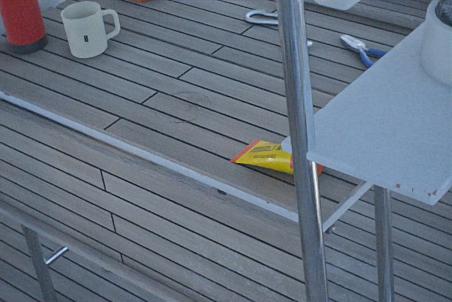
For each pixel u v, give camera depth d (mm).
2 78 1994
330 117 1258
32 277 2600
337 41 1946
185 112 1798
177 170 1693
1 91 1971
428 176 1132
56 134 1851
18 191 2088
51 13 2215
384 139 1203
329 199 1533
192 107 1809
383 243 1816
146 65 1961
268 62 1910
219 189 1681
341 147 1201
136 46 2033
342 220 2629
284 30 1111
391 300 1900
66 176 1910
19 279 2600
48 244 2706
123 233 1876
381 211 1773
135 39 2059
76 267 2610
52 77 1970
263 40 1987
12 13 2013
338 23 2009
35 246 2330
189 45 2007
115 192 1815
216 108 1795
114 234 1902
